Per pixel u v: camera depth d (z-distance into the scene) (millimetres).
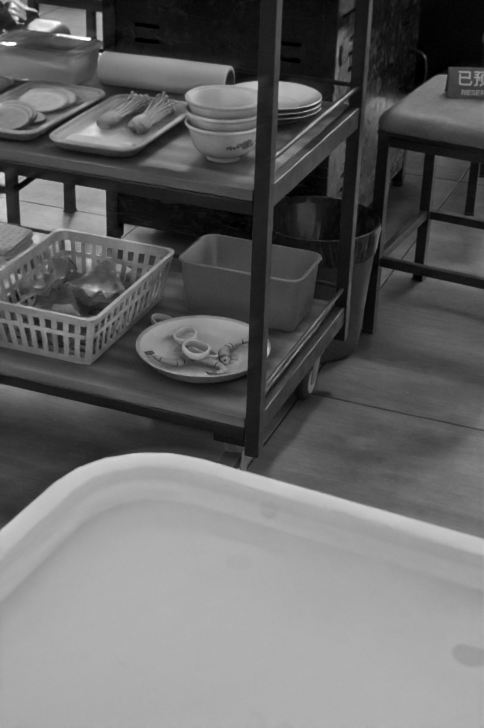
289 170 1787
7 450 2091
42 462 2063
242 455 1950
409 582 560
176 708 488
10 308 2000
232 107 1751
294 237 2262
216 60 2589
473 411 2249
